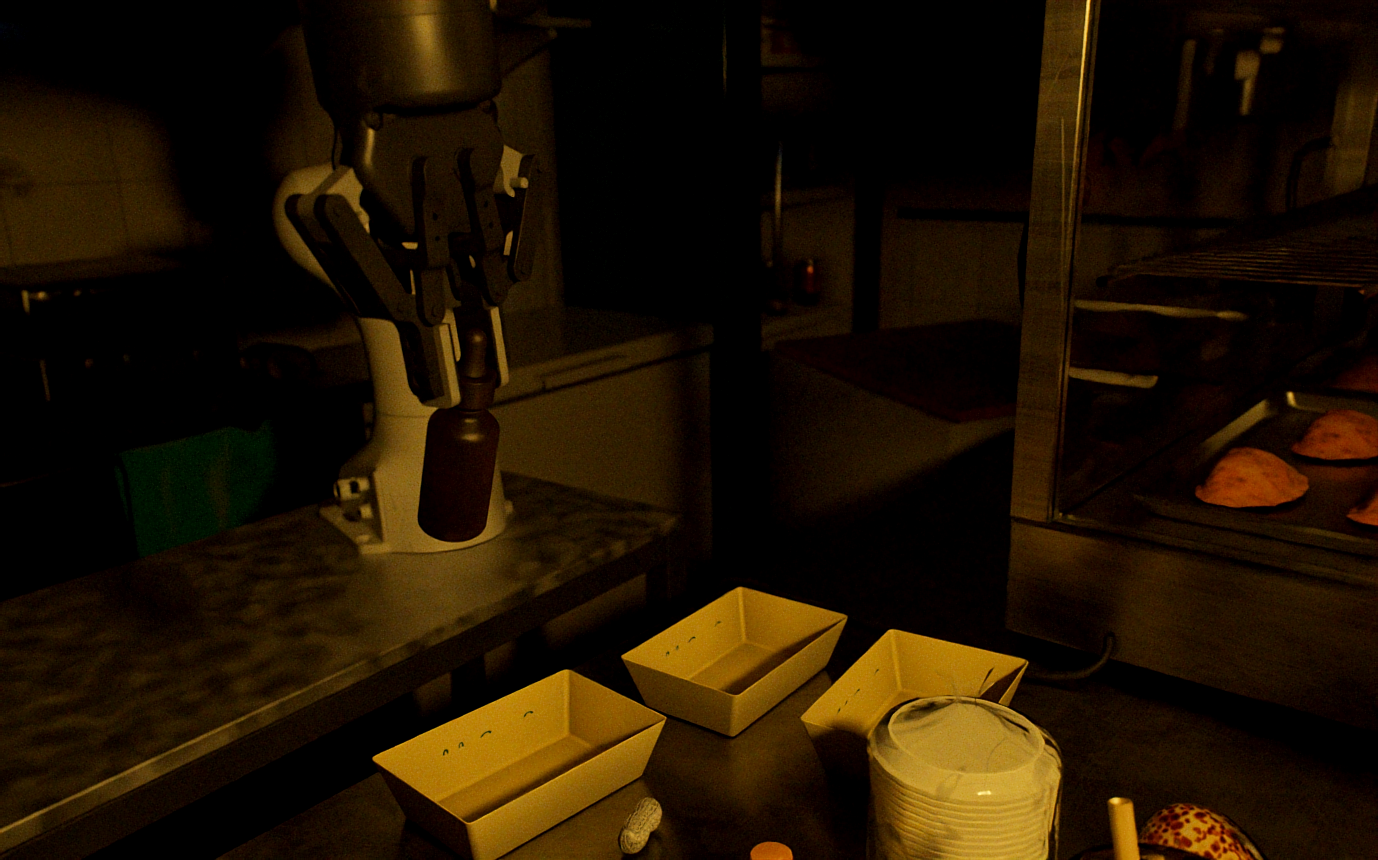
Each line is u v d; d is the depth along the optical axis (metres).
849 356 2.620
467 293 0.532
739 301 2.764
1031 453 0.859
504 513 1.291
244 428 1.746
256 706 0.903
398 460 1.191
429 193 0.479
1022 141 2.951
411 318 0.495
